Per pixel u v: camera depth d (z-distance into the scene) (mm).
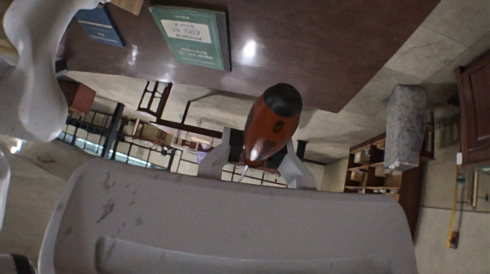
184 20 460
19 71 190
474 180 1217
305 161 7904
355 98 2344
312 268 79
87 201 74
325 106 795
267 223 88
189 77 836
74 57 827
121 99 5433
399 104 1724
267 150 110
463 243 1297
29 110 207
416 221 2172
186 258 73
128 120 8830
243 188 98
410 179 2309
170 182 91
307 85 672
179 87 3483
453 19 848
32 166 4259
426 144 2346
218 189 94
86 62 871
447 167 1845
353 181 4419
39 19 194
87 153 8684
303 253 81
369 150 3673
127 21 507
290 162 129
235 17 437
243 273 73
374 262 83
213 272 71
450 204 1655
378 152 3477
